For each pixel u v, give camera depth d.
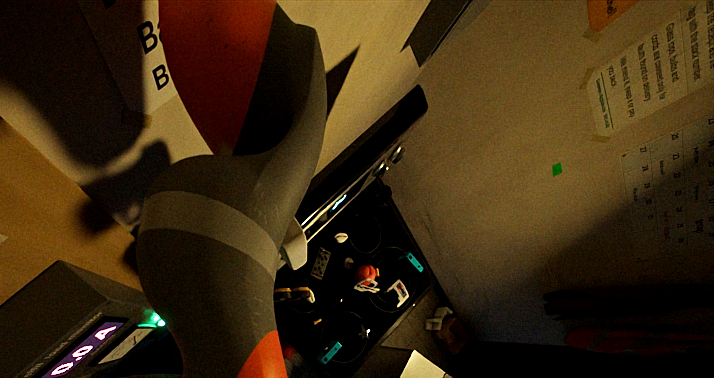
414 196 1.801
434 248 2.019
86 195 0.329
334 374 0.945
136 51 0.257
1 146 0.222
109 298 0.416
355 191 0.689
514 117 1.143
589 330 1.558
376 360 1.583
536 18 0.914
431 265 2.179
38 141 0.256
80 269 0.420
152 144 0.366
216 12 0.172
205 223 0.168
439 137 1.415
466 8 0.662
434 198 1.705
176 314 0.170
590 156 1.068
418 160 1.593
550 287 1.594
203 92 0.203
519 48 0.991
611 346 1.492
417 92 0.594
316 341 0.895
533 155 1.193
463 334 2.480
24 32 0.193
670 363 2.326
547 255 1.470
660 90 0.847
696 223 0.999
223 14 0.174
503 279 1.787
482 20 1.004
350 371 0.968
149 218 0.172
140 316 0.607
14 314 0.372
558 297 1.513
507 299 1.887
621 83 0.889
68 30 0.210
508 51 1.016
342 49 0.550
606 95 0.929
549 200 1.275
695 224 1.003
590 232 1.253
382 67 0.813
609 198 1.120
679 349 1.228
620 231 1.173
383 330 0.995
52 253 0.363
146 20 0.243
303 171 0.223
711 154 0.867
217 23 0.174
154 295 0.178
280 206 0.213
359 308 0.938
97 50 0.234
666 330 1.330
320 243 0.840
